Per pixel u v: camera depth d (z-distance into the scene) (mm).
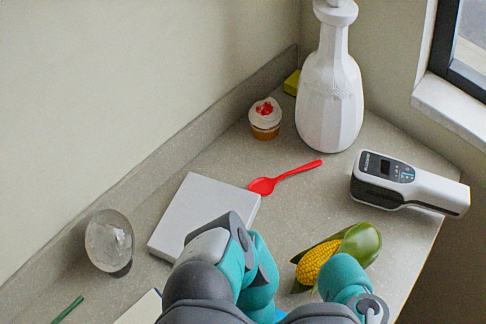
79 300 524
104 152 562
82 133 516
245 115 779
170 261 562
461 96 657
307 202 622
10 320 498
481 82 642
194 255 129
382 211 593
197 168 693
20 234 485
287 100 802
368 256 492
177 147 664
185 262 129
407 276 510
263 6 711
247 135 739
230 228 148
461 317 811
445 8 622
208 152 718
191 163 703
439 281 832
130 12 499
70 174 525
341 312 104
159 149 641
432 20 635
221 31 654
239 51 712
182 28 585
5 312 486
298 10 805
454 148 656
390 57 689
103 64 500
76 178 537
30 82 421
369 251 492
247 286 171
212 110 699
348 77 610
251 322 110
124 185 601
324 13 556
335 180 647
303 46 856
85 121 513
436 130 675
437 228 556
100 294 536
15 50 387
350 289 175
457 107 635
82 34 455
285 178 660
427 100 653
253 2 685
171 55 590
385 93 739
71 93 477
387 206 577
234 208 602
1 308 477
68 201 539
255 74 763
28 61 408
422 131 705
